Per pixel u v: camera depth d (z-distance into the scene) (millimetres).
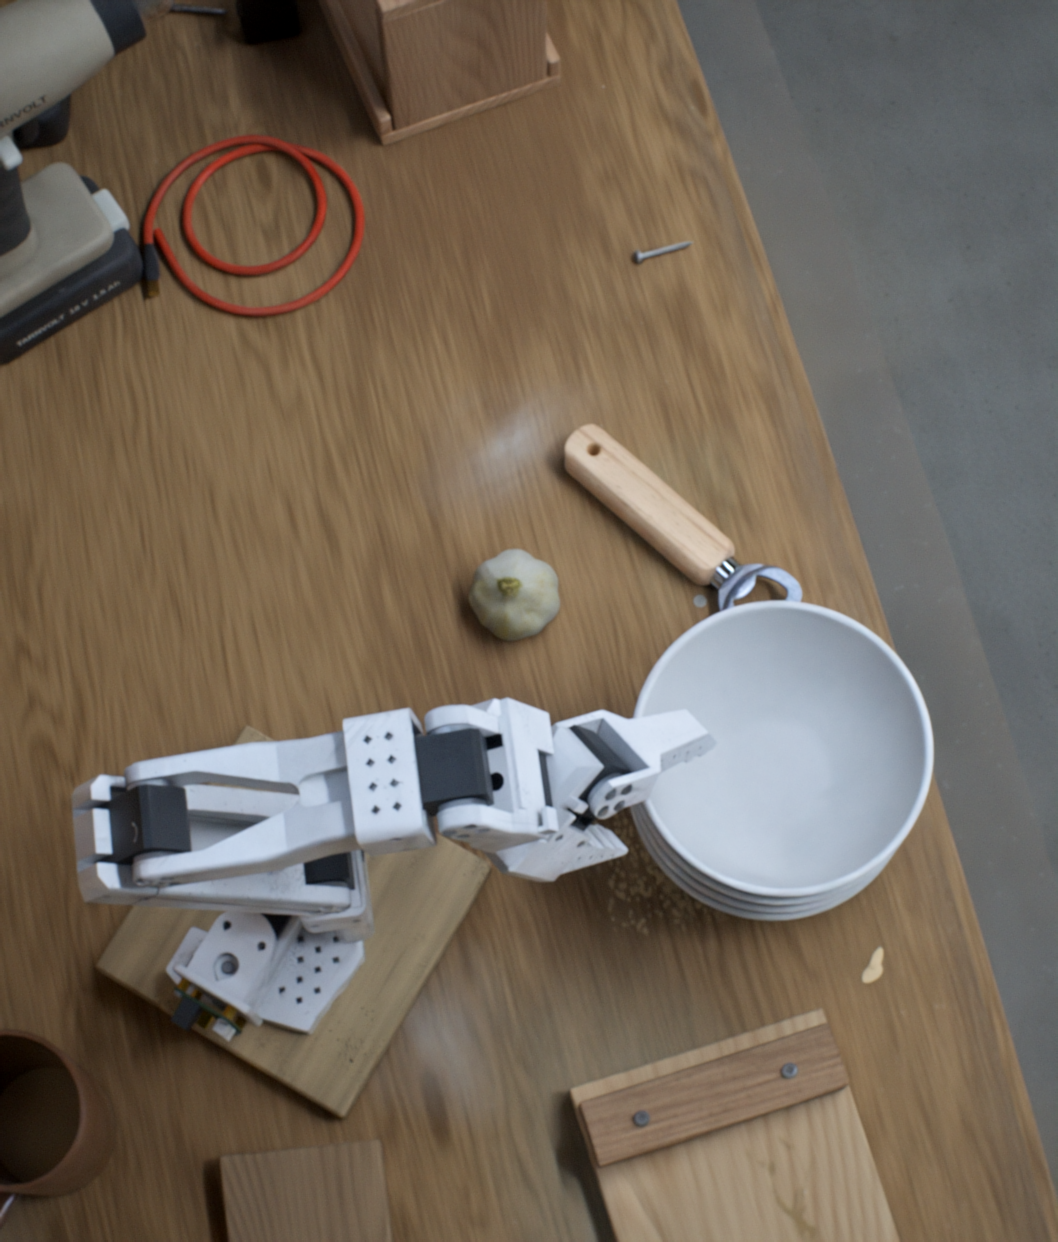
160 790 877
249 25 1270
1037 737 2075
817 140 2303
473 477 1195
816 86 2328
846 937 1107
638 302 1231
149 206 1250
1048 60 2340
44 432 1209
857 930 1108
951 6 2365
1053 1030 1977
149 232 1241
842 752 1061
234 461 1201
